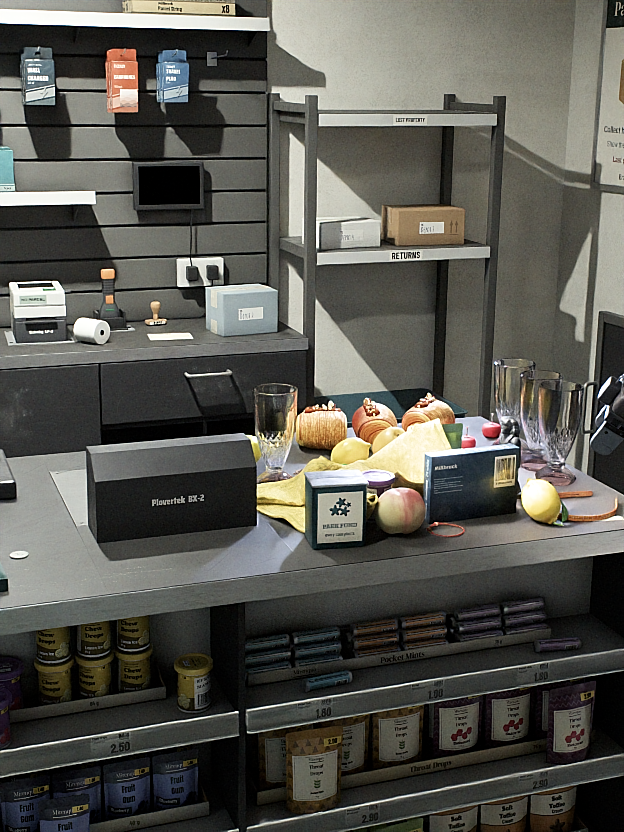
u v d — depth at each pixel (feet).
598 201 13.626
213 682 6.823
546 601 7.646
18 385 11.333
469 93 13.595
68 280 12.547
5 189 11.626
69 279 12.548
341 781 7.043
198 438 6.893
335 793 6.875
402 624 7.136
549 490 6.938
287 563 6.372
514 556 6.713
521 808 7.626
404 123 12.050
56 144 12.178
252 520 6.888
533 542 6.733
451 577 7.366
